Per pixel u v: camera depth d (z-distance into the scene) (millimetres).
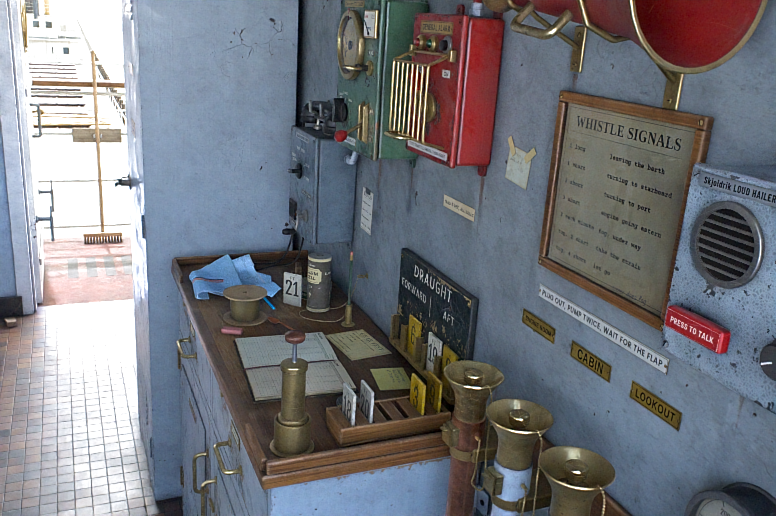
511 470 1113
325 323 1918
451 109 1316
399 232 1770
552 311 1221
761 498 851
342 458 1322
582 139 1116
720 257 751
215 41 2243
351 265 1868
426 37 1388
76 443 2940
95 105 5113
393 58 1555
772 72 817
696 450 952
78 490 2661
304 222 2064
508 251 1332
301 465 1293
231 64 2280
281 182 2453
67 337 3851
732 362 746
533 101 1233
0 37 3655
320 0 2194
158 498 2629
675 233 956
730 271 740
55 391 3317
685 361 804
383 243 1866
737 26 815
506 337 1357
